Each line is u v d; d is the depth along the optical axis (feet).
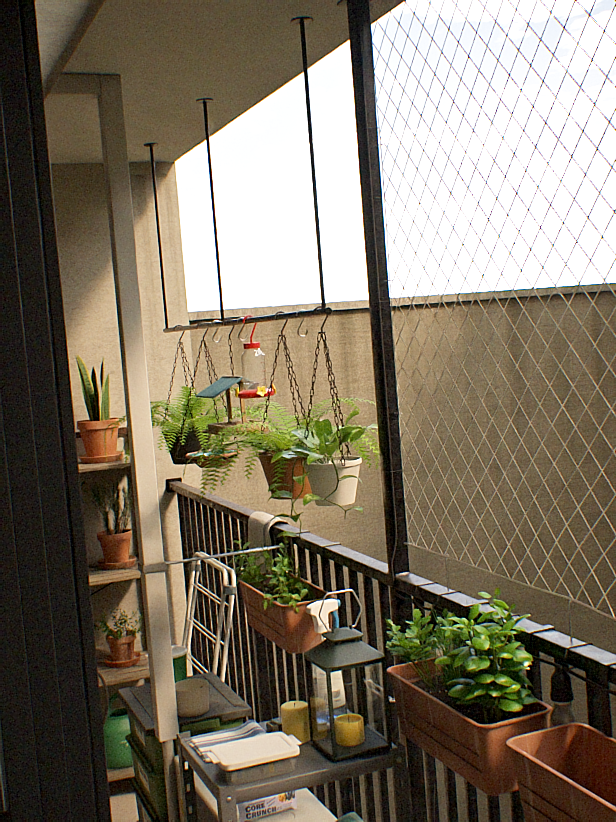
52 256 3.140
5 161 2.841
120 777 14.094
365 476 20.731
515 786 6.497
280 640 9.808
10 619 2.723
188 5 8.143
